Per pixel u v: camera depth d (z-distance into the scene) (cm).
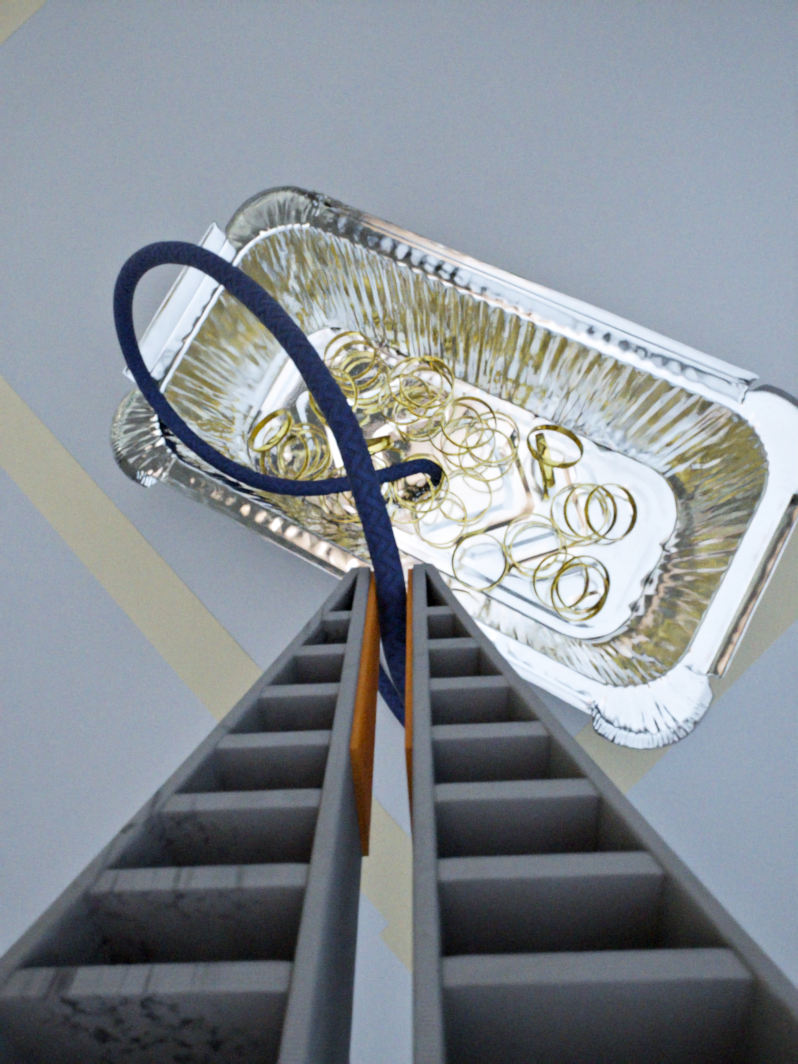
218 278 16.8
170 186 31.6
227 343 26.4
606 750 25.1
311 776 9.6
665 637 22.6
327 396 14.0
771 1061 6.1
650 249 28.2
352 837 9.1
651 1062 6.6
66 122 33.0
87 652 28.2
